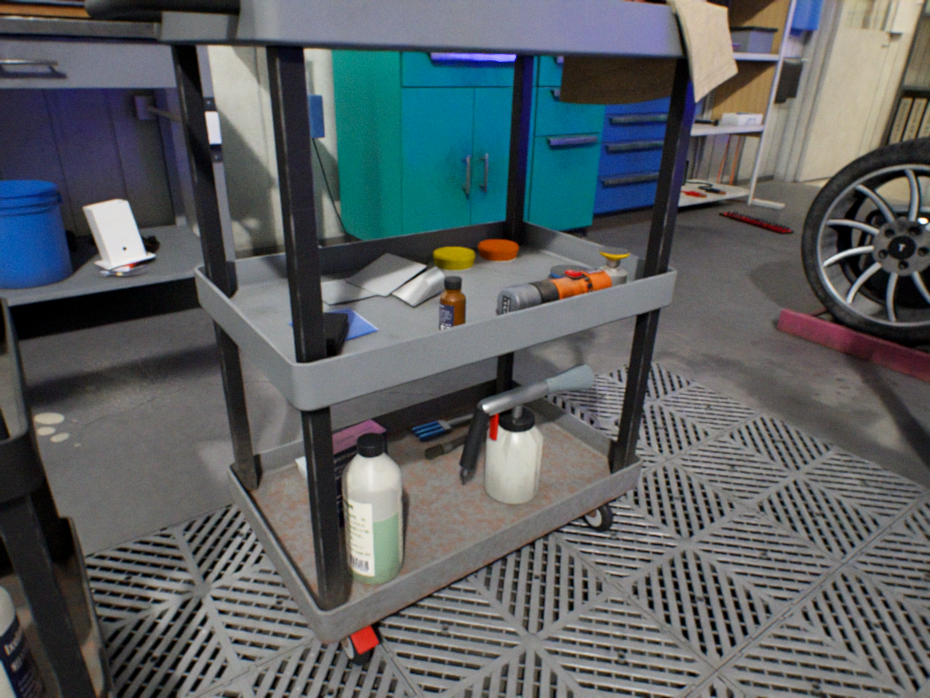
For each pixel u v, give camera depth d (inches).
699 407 66.75
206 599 41.71
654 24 31.02
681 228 138.69
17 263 70.24
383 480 34.51
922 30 221.05
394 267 42.11
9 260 69.87
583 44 28.90
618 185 130.90
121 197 95.28
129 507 49.87
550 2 27.04
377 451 34.33
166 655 37.99
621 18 29.65
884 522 50.53
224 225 78.71
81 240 90.10
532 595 42.73
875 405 68.00
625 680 37.03
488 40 25.96
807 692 36.67
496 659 38.10
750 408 66.77
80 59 64.42
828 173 206.45
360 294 39.84
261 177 106.35
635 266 42.85
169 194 99.01
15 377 24.99
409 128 93.04
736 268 112.48
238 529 47.97
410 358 29.71
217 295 34.49
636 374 43.04
